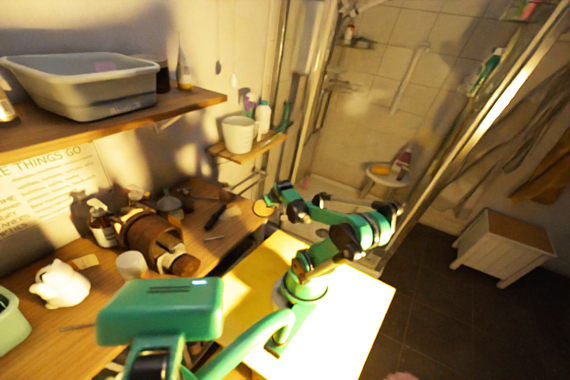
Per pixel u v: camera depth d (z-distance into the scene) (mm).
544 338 1556
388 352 1375
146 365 186
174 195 996
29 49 512
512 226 1689
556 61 1397
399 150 2025
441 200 1944
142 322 204
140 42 673
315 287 568
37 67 503
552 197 1688
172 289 239
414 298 1662
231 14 875
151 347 200
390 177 1876
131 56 624
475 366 1376
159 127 827
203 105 677
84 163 695
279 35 1108
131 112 560
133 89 534
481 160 1699
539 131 1498
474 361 1396
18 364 524
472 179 1763
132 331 204
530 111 1437
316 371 571
